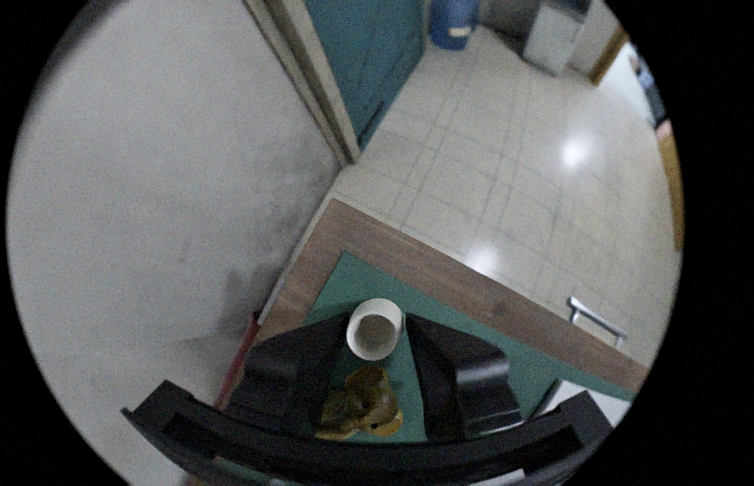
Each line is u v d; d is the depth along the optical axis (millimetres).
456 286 138
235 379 157
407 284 146
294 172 802
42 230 138
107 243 290
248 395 52
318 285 161
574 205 773
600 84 799
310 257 167
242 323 927
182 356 522
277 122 606
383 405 104
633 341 419
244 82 438
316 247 168
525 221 842
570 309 671
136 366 350
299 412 59
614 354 75
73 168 180
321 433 98
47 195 140
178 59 273
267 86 503
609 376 69
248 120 512
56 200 161
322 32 471
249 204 669
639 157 613
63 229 185
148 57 219
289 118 640
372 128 1074
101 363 258
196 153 426
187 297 565
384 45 775
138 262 377
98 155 221
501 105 997
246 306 902
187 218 477
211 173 490
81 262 234
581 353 92
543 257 780
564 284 713
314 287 161
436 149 1032
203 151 440
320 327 99
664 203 458
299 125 697
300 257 169
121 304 347
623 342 461
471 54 1128
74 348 204
